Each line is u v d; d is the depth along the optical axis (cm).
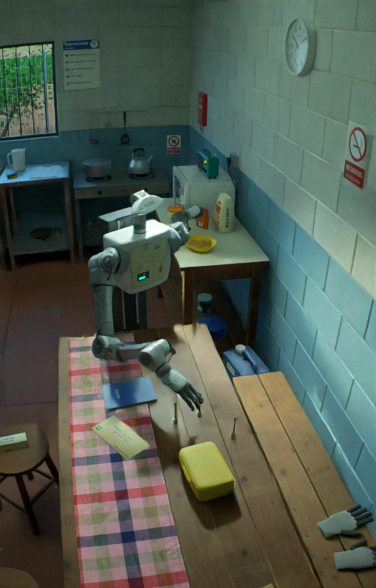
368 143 177.1
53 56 422.2
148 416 193.3
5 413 293.4
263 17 259.4
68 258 483.7
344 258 207.7
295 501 192.0
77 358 224.3
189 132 485.5
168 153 492.0
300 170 241.6
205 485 155.4
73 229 502.1
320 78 206.6
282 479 202.4
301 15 213.0
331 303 224.4
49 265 469.9
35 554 209.4
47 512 232.0
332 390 229.4
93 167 442.6
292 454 215.0
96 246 508.8
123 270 228.3
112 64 434.6
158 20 421.6
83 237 483.0
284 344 287.8
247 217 333.6
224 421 192.0
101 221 240.1
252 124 303.7
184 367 221.3
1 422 286.2
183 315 304.0
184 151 494.7
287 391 252.8
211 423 191.0
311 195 233.6
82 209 502.3
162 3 413.6
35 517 228.5
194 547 142.1
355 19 168.9
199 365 222.7
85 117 455.3
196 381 213.1
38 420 290.1
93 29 413.2
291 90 238.7
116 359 204.9
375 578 157.7
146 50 434.4
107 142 472.8
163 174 472.2
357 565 161.6
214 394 205.9
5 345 355.5
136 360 224.5
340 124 196.0
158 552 140.0
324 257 226.8
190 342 238.0
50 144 460.7
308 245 242.8
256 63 281.5
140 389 205.7
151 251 235.2
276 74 254.4
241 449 179.2
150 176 465.9
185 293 294.9
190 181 335.1
